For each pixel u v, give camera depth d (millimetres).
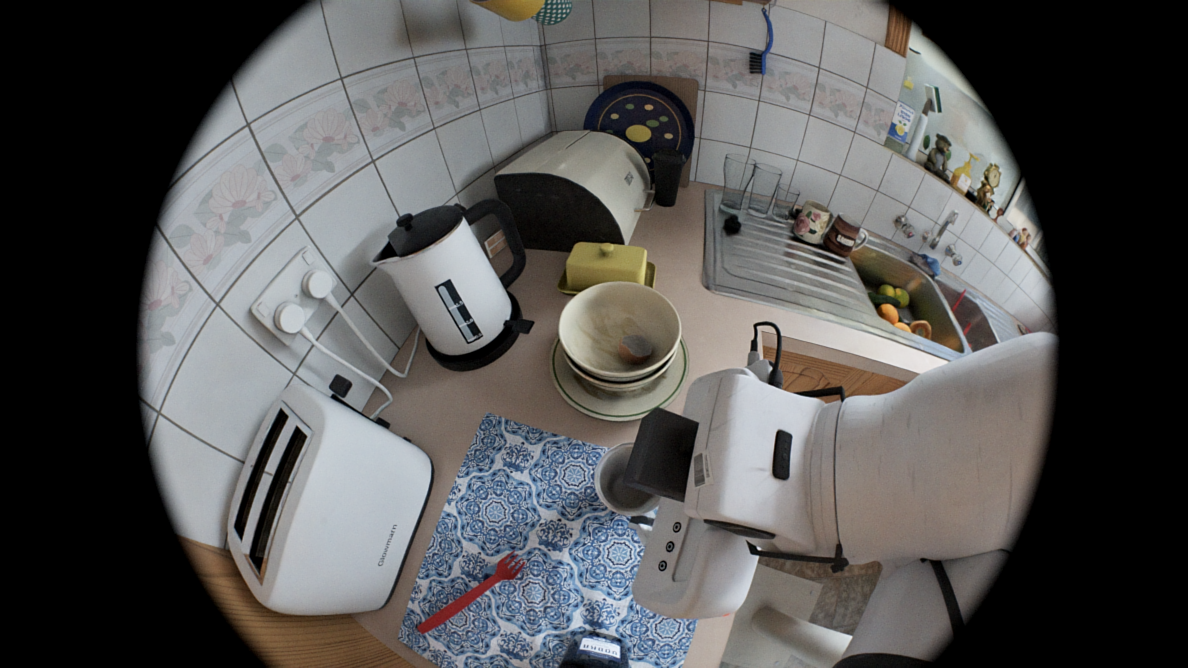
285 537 120
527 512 312
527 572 268
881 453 72
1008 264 333
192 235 81
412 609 227
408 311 475
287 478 166
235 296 160
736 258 572
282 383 245
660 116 634
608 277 476
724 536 137
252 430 195
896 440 68
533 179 464
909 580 50
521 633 222
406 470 278
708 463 98
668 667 190
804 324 453
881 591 62
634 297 397
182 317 89
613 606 242
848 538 71
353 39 143
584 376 336
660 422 143
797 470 97
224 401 154
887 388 461
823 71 365
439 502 319
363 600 183
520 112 596
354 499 198
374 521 220
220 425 145
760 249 593
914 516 51
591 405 367
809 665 516
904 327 532
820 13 226
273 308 206
